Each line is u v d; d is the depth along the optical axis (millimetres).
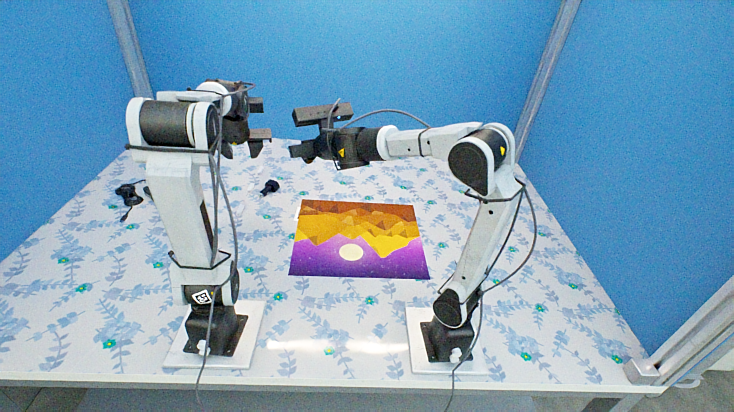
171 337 683
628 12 893
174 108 448
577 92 1074
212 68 1204
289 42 1164
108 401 1041
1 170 761
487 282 889
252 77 1226
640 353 772
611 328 818
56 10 873
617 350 772
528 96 1288
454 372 679
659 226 765
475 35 1171
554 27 1151
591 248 969
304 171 1201
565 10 1100
